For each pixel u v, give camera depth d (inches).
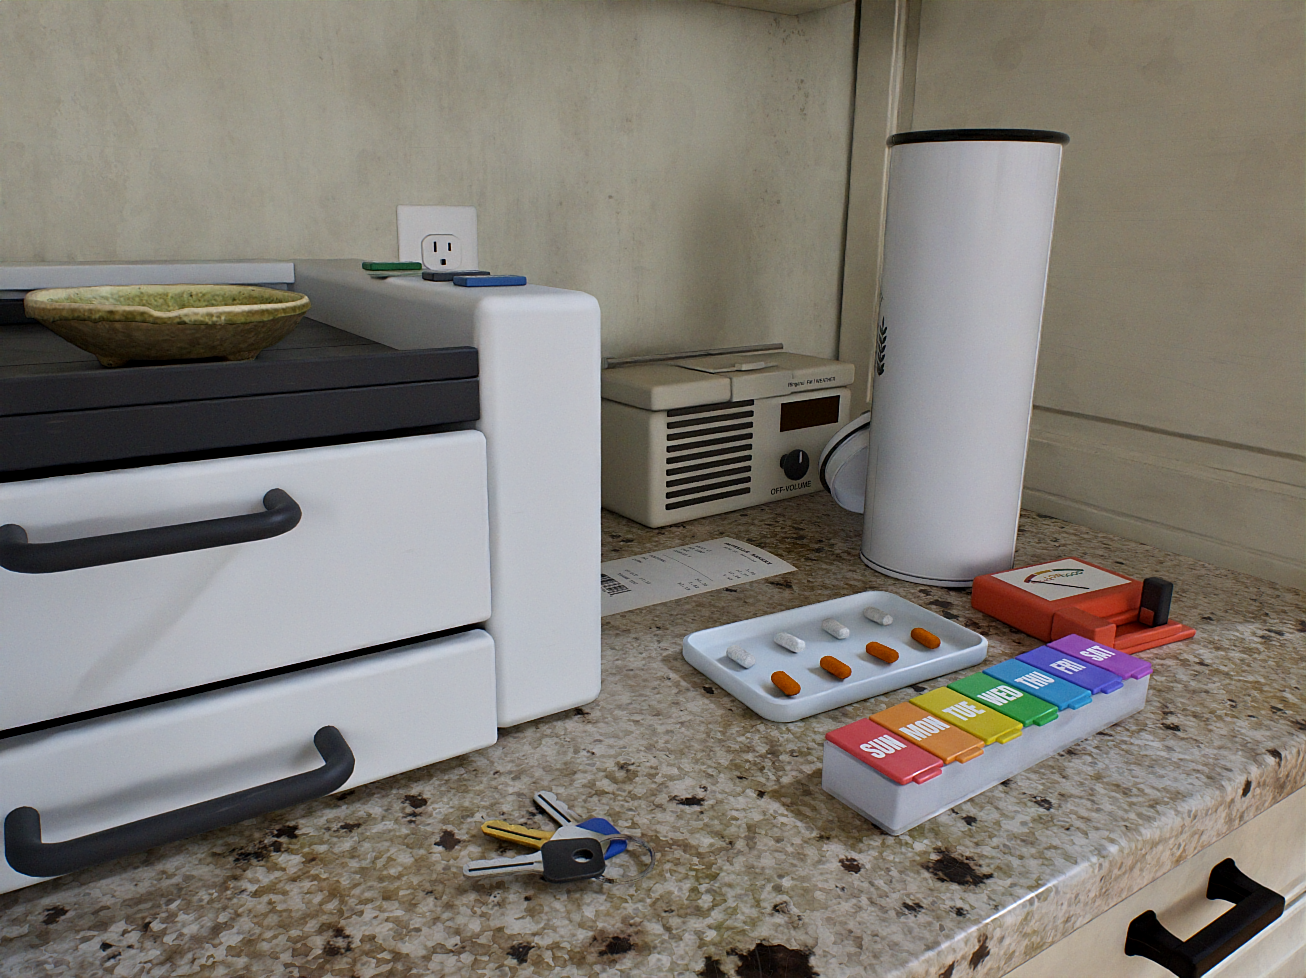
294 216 29.53
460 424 16.37
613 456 29.84
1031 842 14.73
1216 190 28.66
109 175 26.68
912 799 15.77
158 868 13.88
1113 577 23.25
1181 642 21.80
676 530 29.07
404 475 14.57
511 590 16.62
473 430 15.24
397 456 14.45
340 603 14.48
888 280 24.36
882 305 24.79
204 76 27.38
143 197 27.24
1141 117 30.22
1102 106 31.22
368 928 12.78
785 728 17.91
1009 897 13.52
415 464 14.63
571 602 17.36
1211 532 30.08
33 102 25.38
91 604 12.62
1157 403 31.02
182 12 26.74
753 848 14.50
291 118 28.86
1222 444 29.70
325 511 14.04
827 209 41.05
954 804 15.66
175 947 12.40
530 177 33.42
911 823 15.15
